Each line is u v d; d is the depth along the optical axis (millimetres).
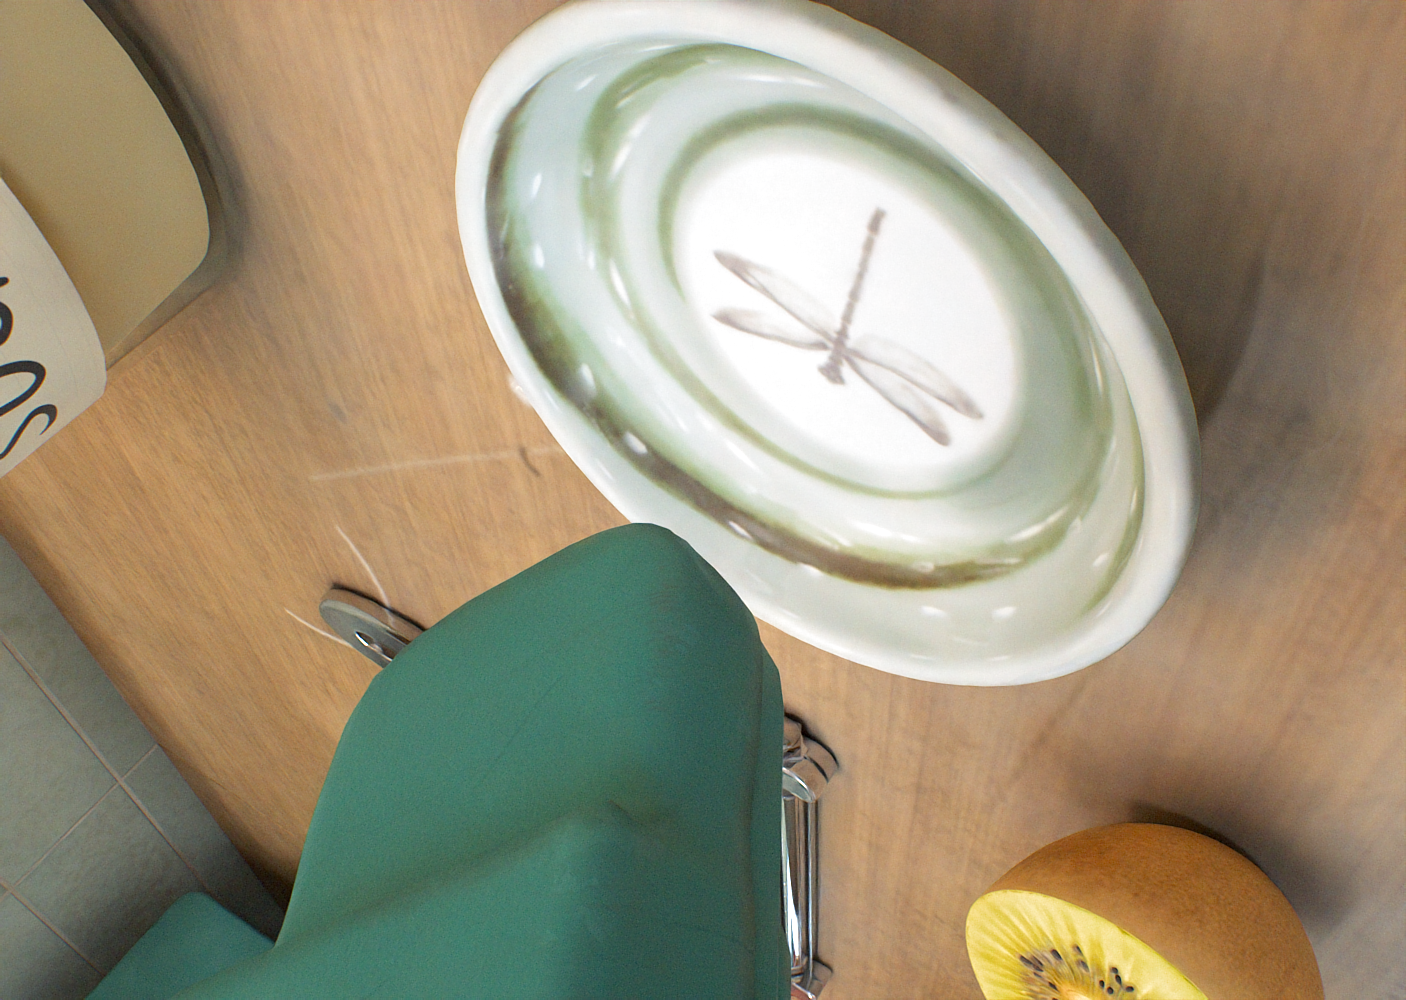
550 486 259
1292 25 121
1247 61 125
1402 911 203
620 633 74
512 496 271
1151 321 124
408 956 59
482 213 167
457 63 188
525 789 69
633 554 79
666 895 59
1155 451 132
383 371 264
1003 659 173
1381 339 138
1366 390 143
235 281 272
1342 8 117
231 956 673
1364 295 135
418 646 88
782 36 122
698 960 58
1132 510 148
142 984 666
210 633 474
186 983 666
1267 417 153
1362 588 162
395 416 275
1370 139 124
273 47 209
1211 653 186
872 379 171
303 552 362
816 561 195
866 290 160
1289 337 144
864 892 311
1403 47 117
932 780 256
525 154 162
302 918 74
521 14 174
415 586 334
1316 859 206
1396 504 151
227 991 66
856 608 191
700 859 62
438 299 234
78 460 418
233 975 67
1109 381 145
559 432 193
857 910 321
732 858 65
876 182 148
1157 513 138
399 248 229
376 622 350
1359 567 160
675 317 184
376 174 218
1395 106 121
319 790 551
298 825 626
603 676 72
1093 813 232
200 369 314
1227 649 184
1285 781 197
